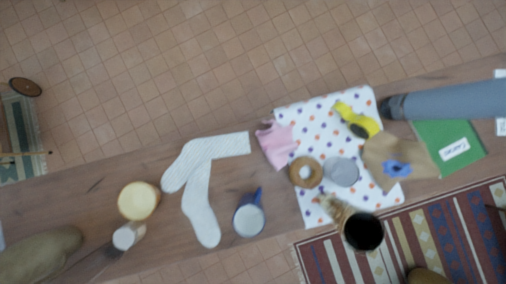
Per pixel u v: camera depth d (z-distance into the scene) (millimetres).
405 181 437
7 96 1443
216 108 1438
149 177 439
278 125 393
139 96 1444
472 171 437
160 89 1445
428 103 336
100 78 1450
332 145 440
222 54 1455
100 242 433
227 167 439
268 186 437
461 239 1389
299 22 1464
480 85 276
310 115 440
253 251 1393
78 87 1447
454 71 447
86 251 432
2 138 1191
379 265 1383
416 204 1401
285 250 1392
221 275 1386
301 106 445
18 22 1473
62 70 1453
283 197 436
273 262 1389
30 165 1420
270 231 433
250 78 1447
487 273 1378
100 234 434
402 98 384
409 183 437
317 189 436
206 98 1441
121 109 1439
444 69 448
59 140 1431
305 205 434
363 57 1452
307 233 1397
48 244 361
